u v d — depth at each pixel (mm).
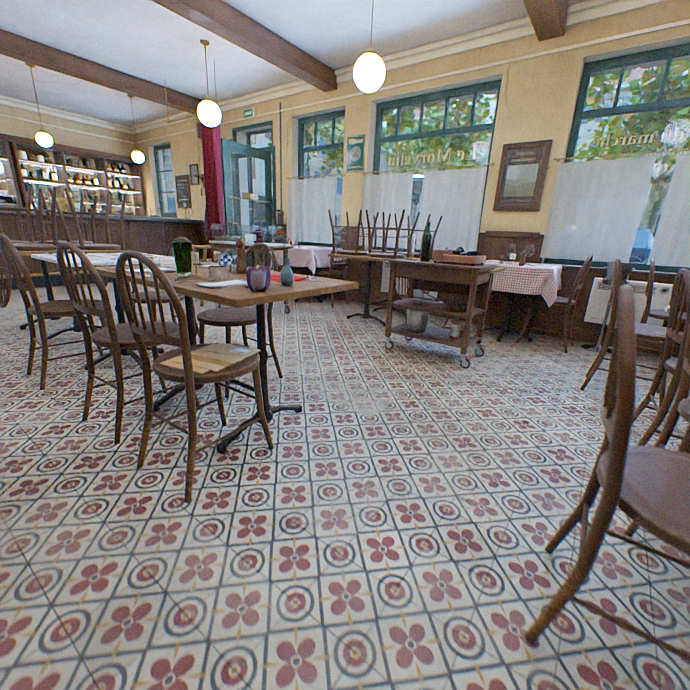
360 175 4832
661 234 3155
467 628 928
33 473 1422
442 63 3939
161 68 4826
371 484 1446
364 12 3408
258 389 1525
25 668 804
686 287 1469
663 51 3039
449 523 1266
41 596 959
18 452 1545
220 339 3235
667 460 894
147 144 7671
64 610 927
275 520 1245
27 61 4324
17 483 1364
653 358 3252
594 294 3503
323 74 4497
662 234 3152
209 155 4826
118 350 1575
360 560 1107
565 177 3467
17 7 3580
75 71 4578
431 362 2887
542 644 899
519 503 1378
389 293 3022
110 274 1684
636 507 730
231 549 1125
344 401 2150
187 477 1297
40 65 4420
